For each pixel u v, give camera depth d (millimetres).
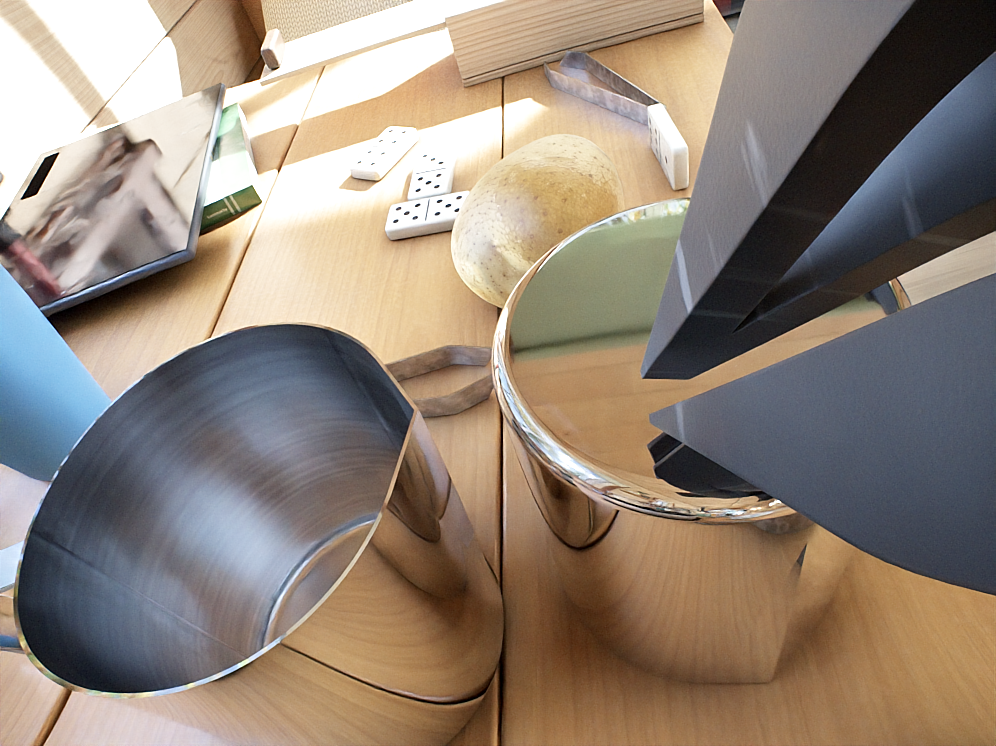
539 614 198
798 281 84
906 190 73
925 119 72
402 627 130
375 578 117
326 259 351
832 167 57
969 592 171
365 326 307
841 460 53
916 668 163
